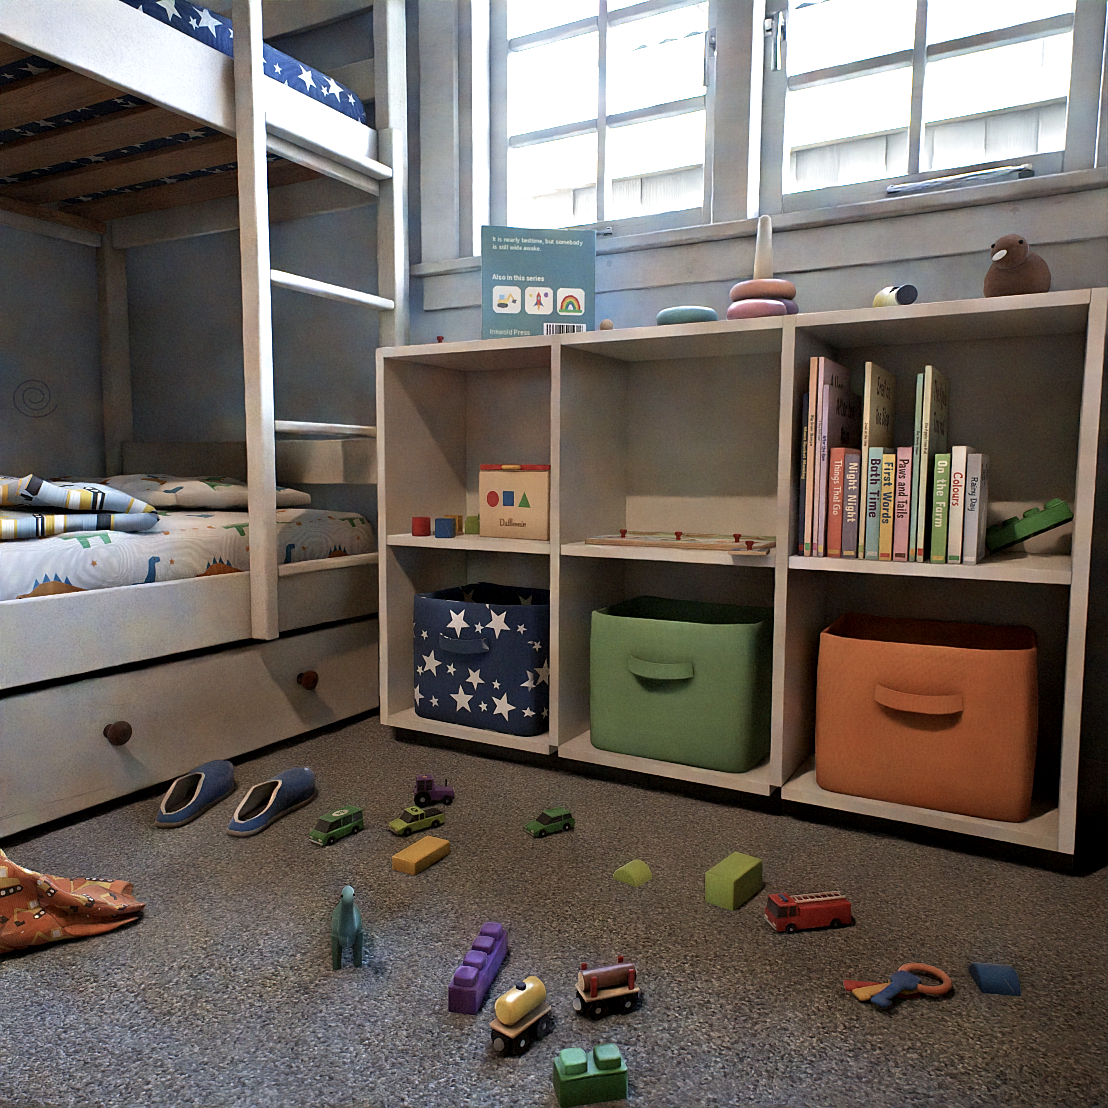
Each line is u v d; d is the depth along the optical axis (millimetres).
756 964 986
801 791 1352
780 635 1349
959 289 1460
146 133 1703
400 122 1895
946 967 986
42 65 1459
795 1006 911
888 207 1466
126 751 1425
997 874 1212
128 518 1446
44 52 1259
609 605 1710
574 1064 769
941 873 1213
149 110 1596
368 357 2073
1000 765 1231
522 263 1632
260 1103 772
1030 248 1408
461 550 1931
